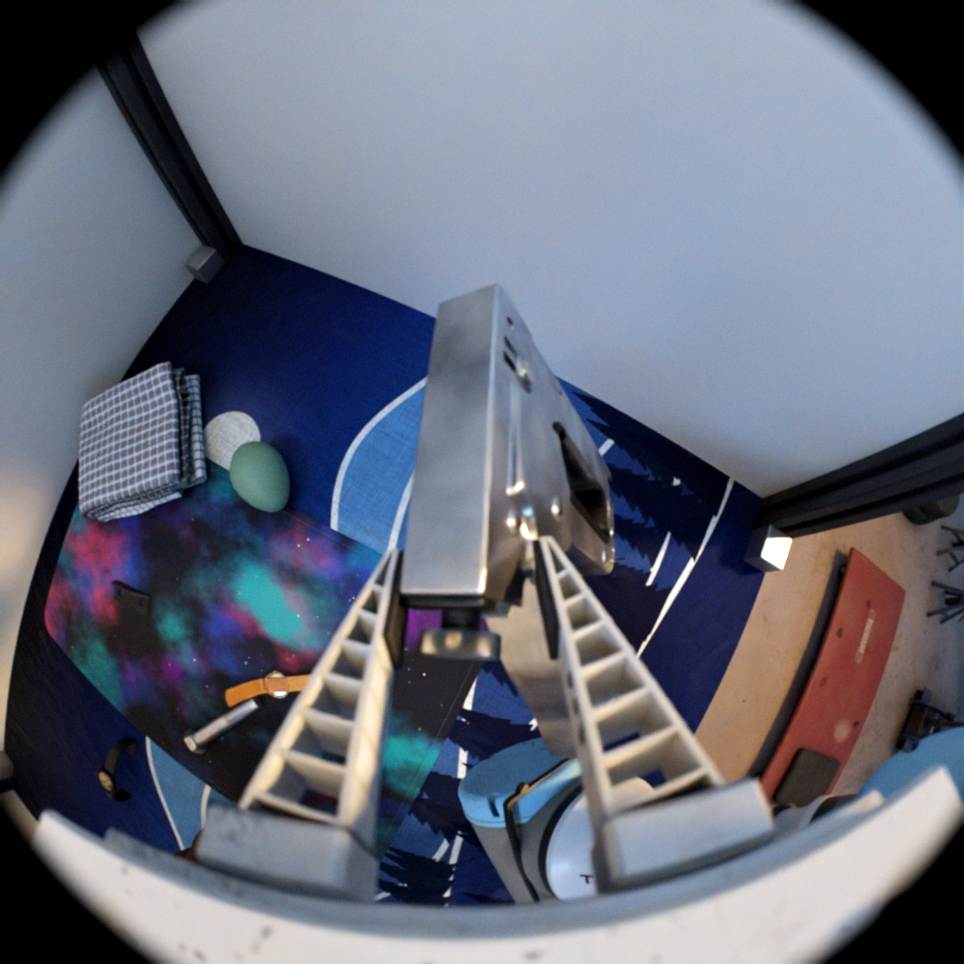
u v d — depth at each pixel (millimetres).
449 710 395
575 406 471
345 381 468
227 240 487
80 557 403
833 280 185
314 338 479
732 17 84
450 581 96
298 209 388
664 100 149
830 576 1235
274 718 382
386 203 332
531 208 273
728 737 1109
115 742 354
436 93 202
